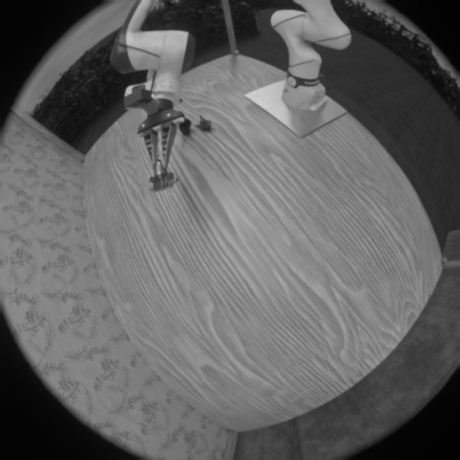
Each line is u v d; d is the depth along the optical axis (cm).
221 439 17.2
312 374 31.2
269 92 52.9
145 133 25.7
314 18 12.6
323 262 39.1
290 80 39.6
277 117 49.2
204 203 45.8
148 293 41.7
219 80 59.8
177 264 42.8
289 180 44.8
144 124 25.2
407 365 39.5
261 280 39.9
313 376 30.9
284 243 41.3
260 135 49.1
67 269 29.9
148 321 39.7
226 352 36.0
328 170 44.3
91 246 47.8
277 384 31.6
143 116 60.1
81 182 56.5
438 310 51.4
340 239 39.8
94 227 49.5
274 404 28.9
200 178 47.7
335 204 42.0
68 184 45.1
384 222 39.0
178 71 22.2
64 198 40.2
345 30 12.4
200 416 26.7
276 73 58.0
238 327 37.6
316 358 32.7
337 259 38.8
